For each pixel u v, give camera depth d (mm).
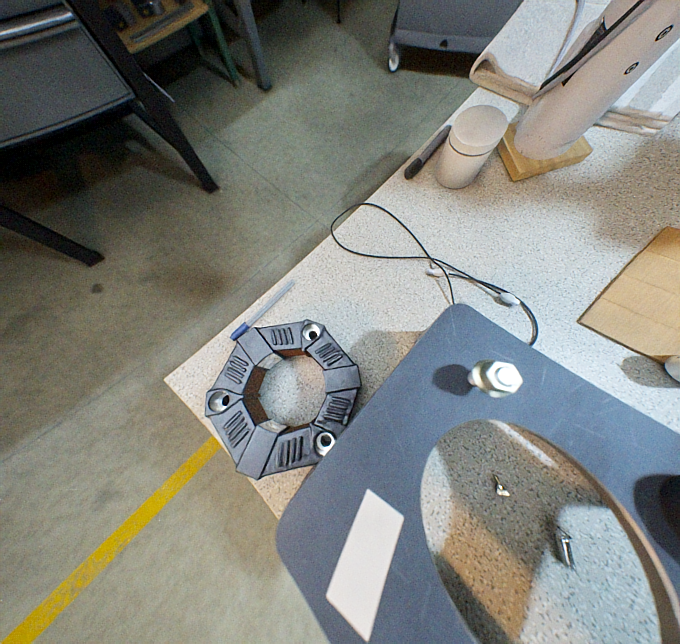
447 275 375
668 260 389
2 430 1081
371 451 213
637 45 339
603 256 399
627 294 374
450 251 408
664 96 459
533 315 365
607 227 415
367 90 1740
